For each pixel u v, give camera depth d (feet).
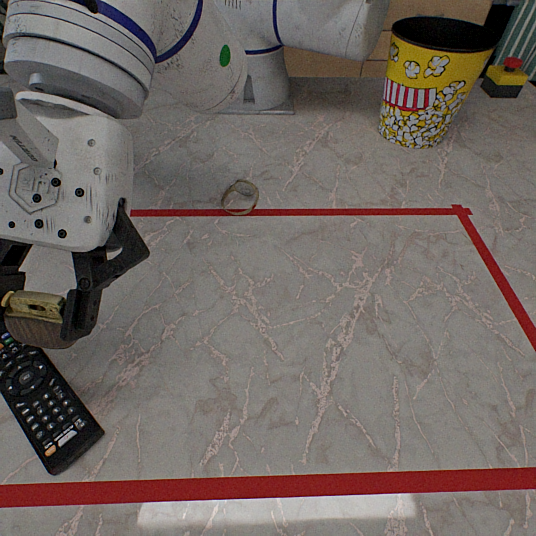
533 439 1.204
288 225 1.879
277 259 1.718
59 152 0.817
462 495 1.093
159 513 1.048
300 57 6.442
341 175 2.186
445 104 2.147
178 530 1.023
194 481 1.103
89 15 0.762
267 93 2.614
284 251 1.754
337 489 1.096
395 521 1.047
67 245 0.820
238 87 1.370
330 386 1.310
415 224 1.904
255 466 1.134
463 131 2.577
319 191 2.076
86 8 0.757
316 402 1.271
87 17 0.760
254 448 1.168
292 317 1.503
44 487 1.085
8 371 1.254
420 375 1.345
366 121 2.646
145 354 1.379
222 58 1.212
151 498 1.072
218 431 1.200
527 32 6.034
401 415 1.247
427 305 1.558
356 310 1.533
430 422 1.233
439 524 1.044
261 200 2.011
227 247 1.764
